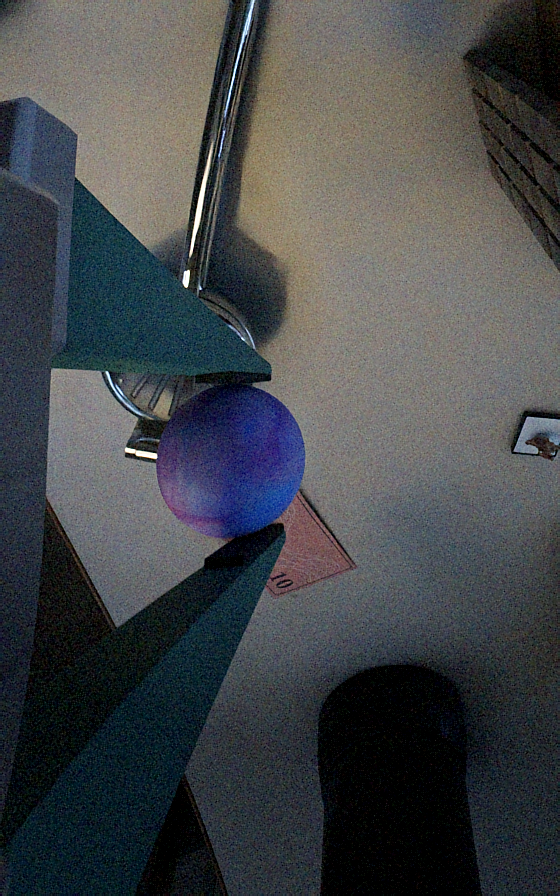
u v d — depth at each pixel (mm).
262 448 126
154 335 92
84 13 290
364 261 333
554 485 385
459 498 380
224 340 125
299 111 310
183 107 305
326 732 399
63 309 64
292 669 410
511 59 313
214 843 445
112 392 287
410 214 328
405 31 305
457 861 339
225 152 288
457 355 352
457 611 408
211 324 119
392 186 324
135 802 65
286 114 310
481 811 465
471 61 289
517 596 409
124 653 76
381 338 345
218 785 432
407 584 397
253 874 456
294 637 402
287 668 409
